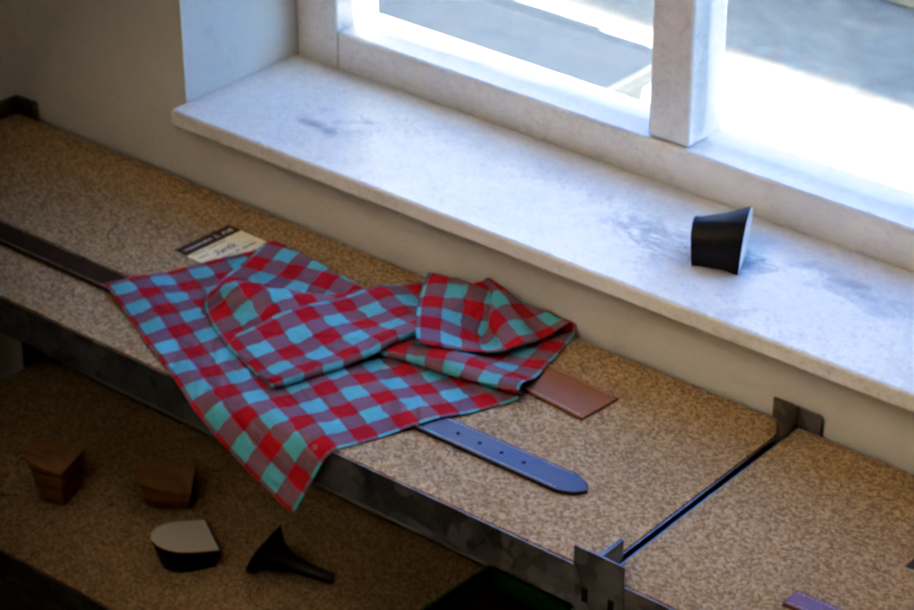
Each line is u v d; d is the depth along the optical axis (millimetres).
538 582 1990
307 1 2581
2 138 2611
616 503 2031
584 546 1974
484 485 2048
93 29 2548
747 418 2157
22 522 2533
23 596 3090
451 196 2330
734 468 2086
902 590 1935
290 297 2269
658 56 2319
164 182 2531
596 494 2042
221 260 2378
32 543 2501
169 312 2277
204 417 2152
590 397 2174
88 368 2263
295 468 2106
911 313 2156
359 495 2089
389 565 2487
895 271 2225
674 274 2206
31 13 2602
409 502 2051
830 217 2262
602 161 2411
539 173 2381
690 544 1982
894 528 2012
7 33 2642
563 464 2081
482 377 2176
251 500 2583
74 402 2745
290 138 2432
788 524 2012
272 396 2158
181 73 2489
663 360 2229
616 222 2293
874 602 1920
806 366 2092
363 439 2102
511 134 2458
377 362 2217
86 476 2613
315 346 2219
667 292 2175
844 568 1959
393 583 2460
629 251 2242
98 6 2528
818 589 1933
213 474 2625
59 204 2479
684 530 1999
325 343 2221
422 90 2527
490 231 2269
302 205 2454
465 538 2025
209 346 2230
